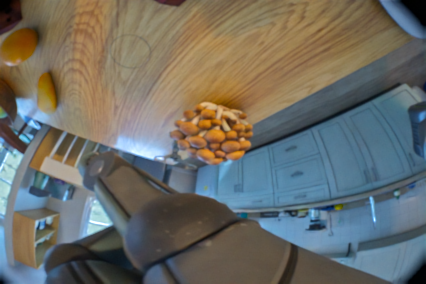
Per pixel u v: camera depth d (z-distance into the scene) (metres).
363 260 0.380
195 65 0.164
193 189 2.721
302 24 0.089
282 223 1.477
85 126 0.314
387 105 0.568
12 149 0.573
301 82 0.167
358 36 0.071
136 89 0.205
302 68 0.146
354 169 0.727
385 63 0.411
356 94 0.786
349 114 0.868
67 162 0.990
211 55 0.149
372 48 0.075
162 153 0.433
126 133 0.336
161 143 0.373
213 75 0.178
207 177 2.229
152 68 0.169
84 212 1.489
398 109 0.478
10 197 0.479
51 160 0.491
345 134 0.866
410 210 0.347
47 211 1.005
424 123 0.051
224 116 0.189
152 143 0.376
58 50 0.112
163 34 0.122
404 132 0.430
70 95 0.208
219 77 0.180
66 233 1.164
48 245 0.797
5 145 0.472
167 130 0.313
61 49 0.112
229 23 0.107
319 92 0.883
